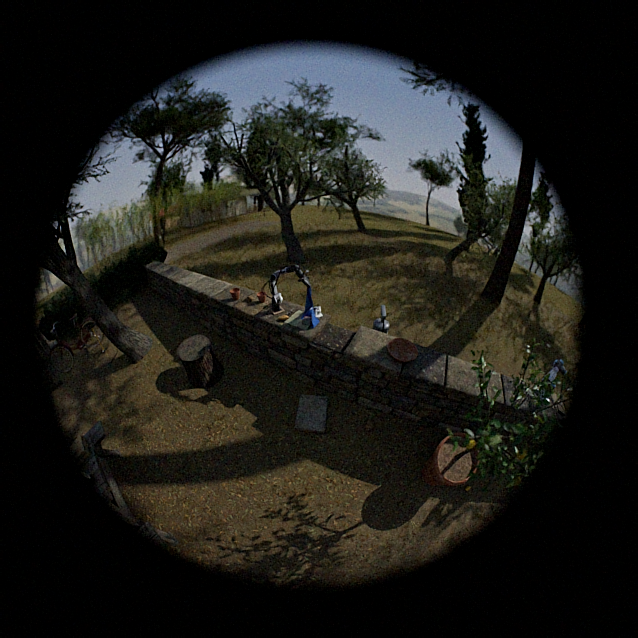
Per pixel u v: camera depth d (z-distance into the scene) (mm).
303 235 8482
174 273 3470
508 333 2912
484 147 5026
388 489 1202
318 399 2097
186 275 3319
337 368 2001
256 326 2309
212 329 3142
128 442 1225
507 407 1015
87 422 1108
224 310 2565
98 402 1464
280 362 2489
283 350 2282
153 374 2221
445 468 979
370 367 1771
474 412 1302
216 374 2296
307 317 2123
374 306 3753
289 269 1928
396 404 1810
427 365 1601
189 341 2231
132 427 1420
